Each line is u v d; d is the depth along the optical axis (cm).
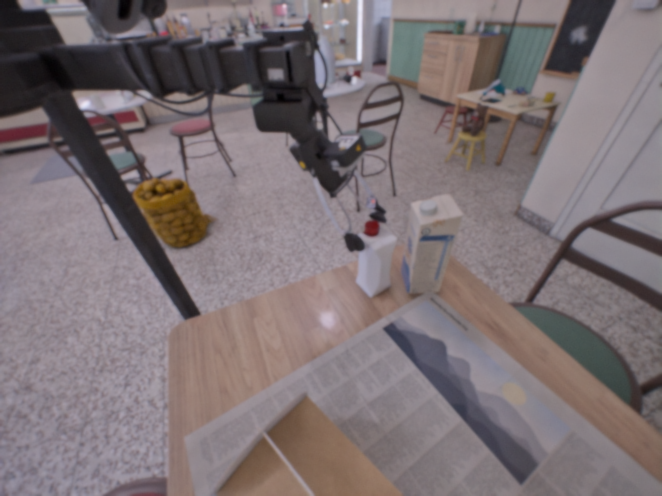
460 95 280.9
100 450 107.0
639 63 127.8
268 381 49.9
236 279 171.0
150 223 182.1
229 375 51.0
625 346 128.3
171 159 314.2
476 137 249.5
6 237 215.2
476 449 41.0
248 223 214.6
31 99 31.6
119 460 104.3
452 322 57.1
